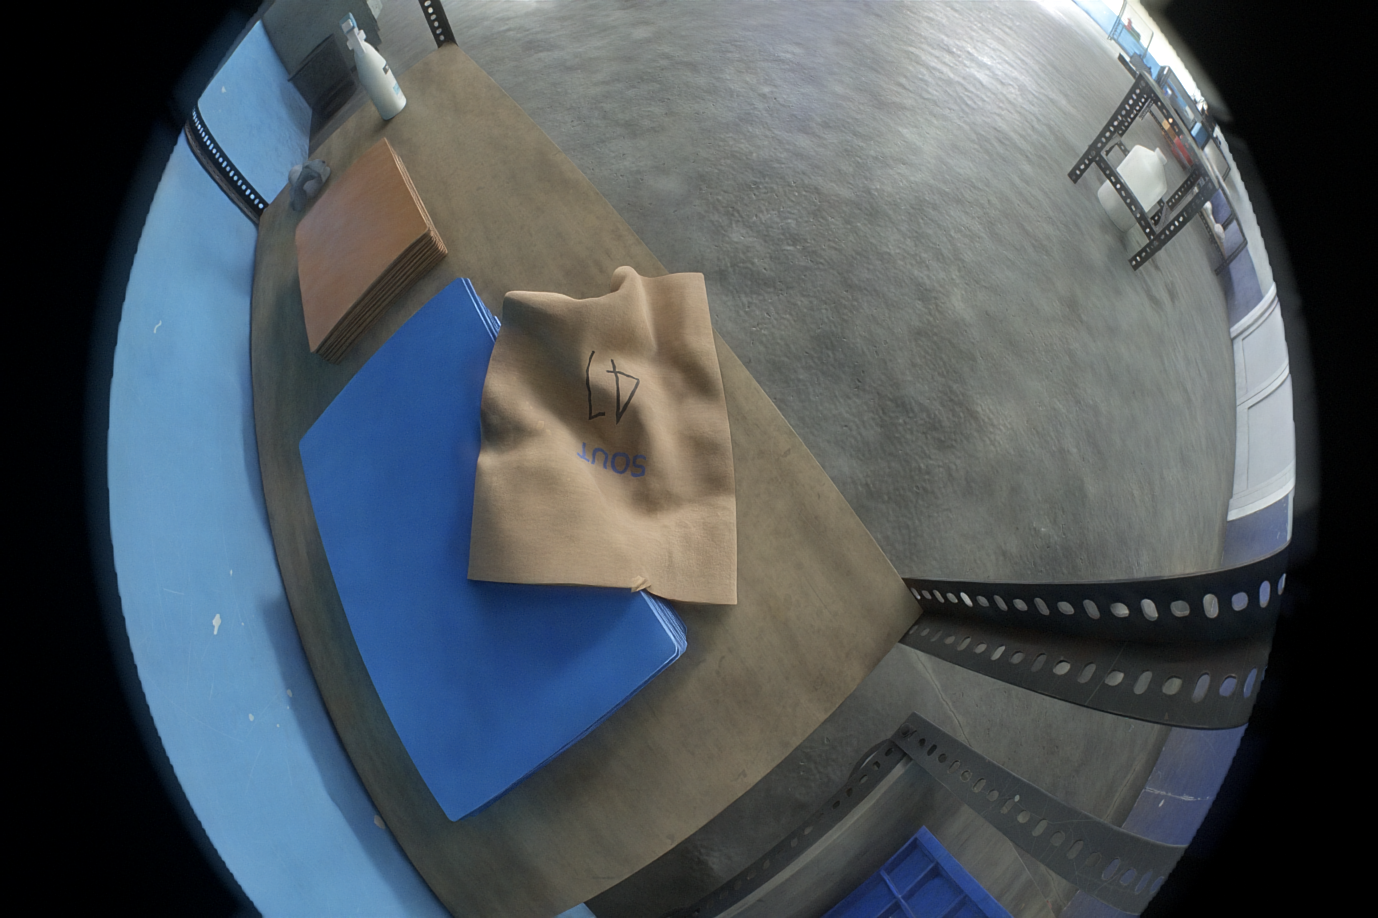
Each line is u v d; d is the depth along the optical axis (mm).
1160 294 695
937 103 788
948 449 573
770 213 669
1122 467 568
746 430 347
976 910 159
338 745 270
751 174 692
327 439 276
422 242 354
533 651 245
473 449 275
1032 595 175
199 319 253
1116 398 603
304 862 132
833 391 592
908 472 564
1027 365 611
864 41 852
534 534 251
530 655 244
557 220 401
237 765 126
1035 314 638
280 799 155
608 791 279
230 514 260
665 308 369
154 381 143
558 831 268
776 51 811
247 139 389
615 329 304
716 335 368
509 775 224
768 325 616
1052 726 466
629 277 323
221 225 313
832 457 569
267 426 347
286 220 437
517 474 259
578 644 246
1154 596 93
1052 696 138
